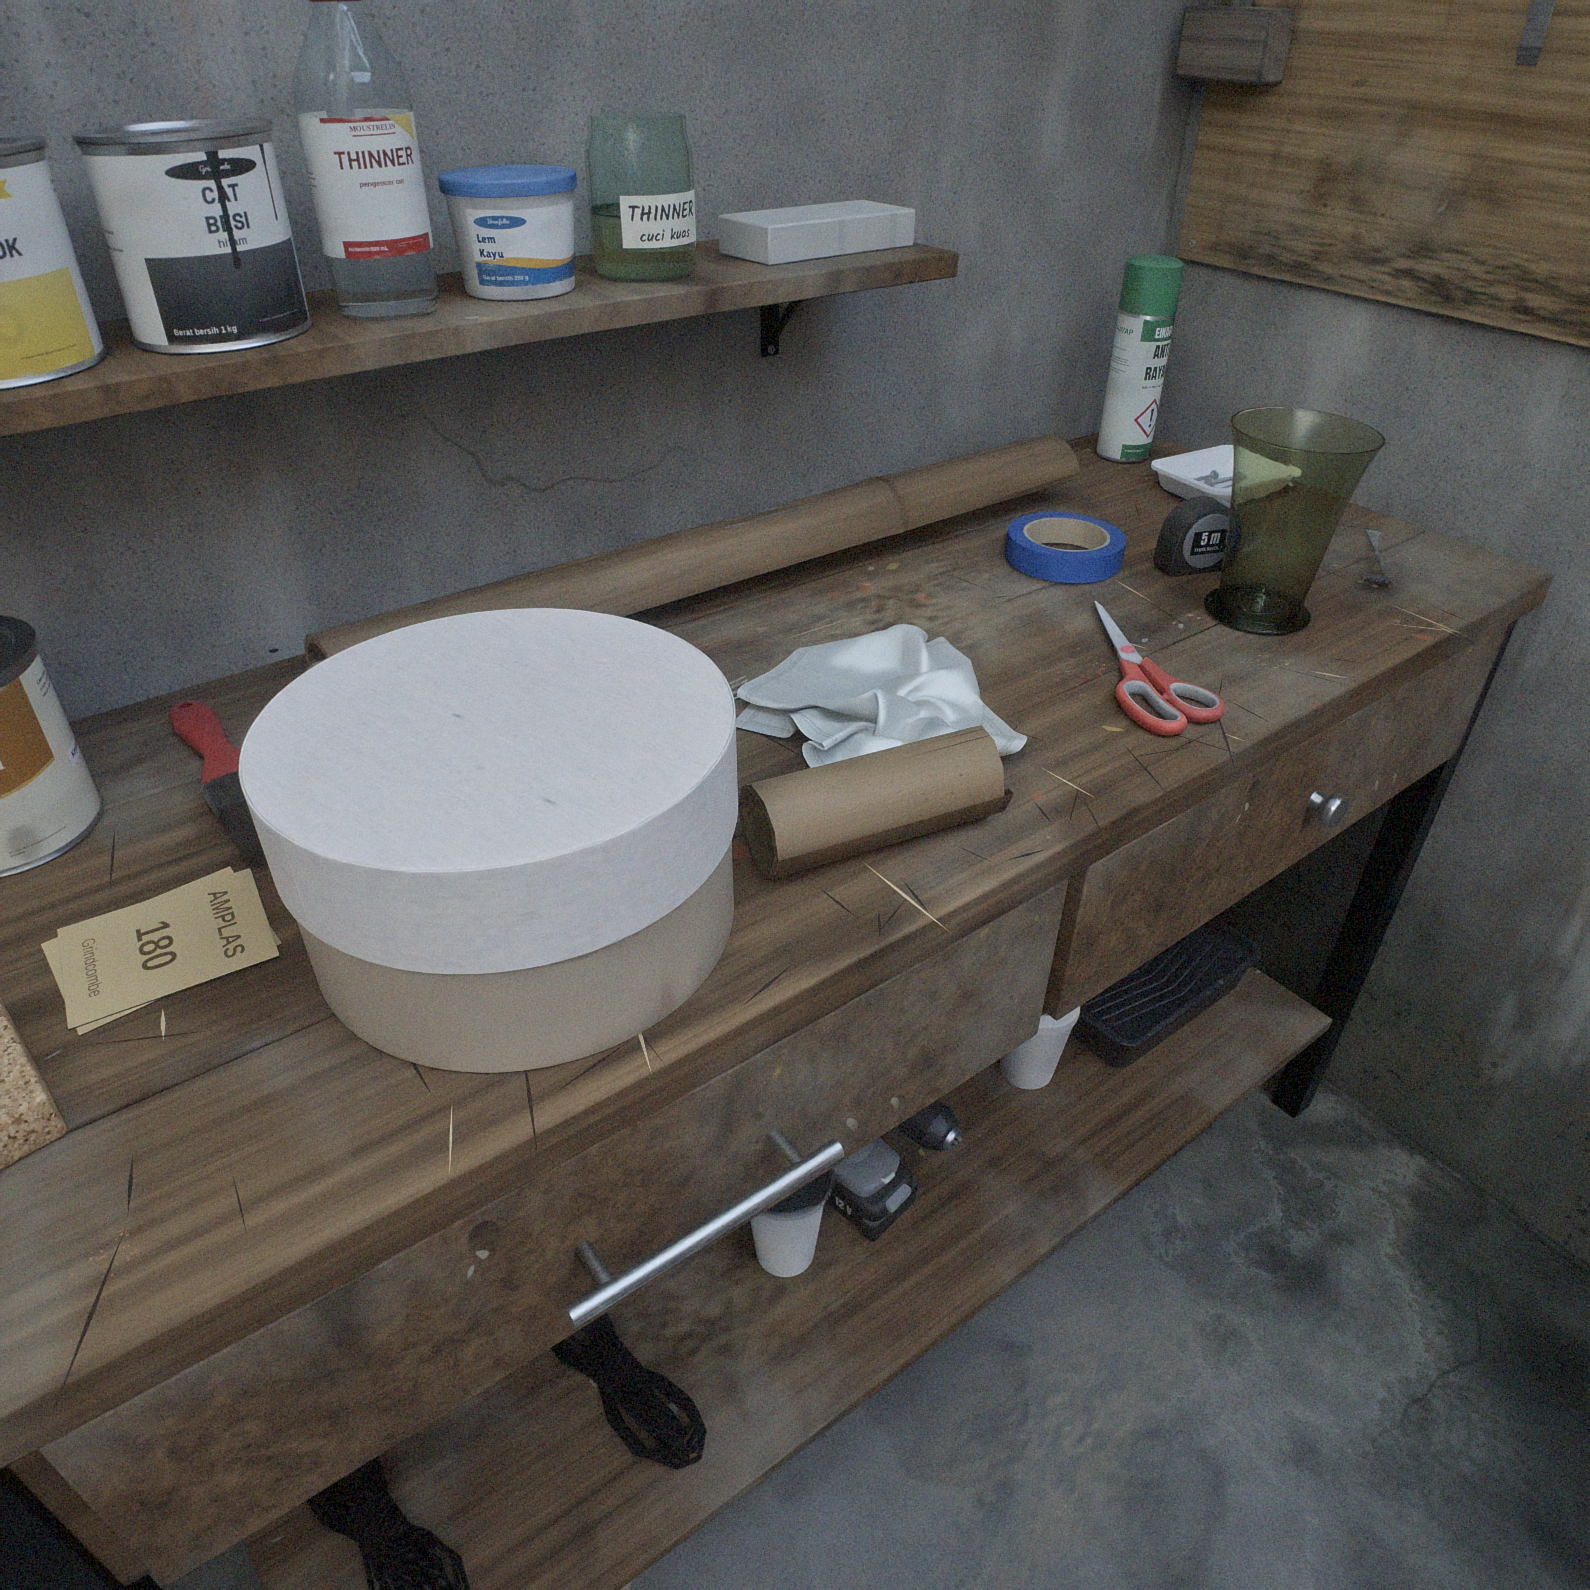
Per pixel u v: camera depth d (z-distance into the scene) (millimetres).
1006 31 1055
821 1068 663
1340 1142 1500
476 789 521
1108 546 1034
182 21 680
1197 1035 1395
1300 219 1180
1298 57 1120
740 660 904
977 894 674
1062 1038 1266
